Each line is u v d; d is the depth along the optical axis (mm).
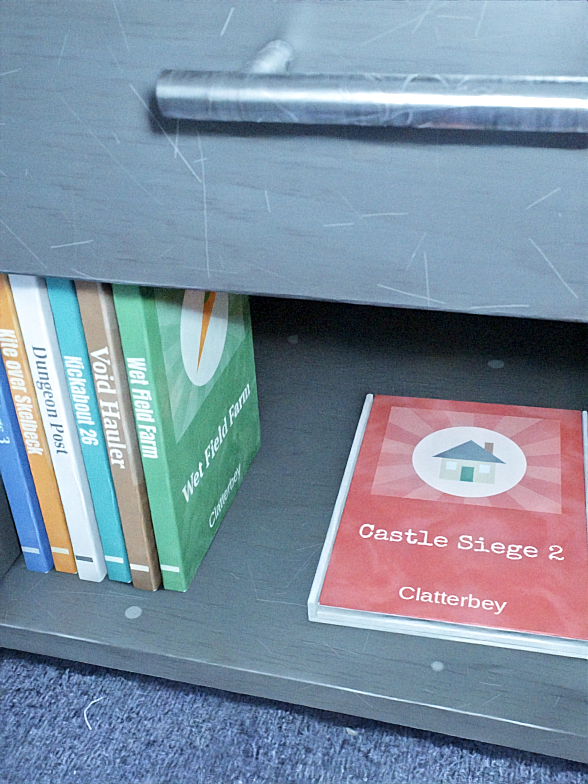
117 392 435
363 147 282
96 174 312
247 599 497
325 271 308
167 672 476
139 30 282
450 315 738
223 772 537
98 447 461
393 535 511
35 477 485
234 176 299
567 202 275
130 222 318
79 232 326
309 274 310
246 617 486
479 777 526
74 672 602
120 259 327
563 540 501
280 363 692
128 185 311
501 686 443
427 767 532
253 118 242
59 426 457
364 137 281
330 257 305
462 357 685
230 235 310
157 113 294
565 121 220
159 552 490
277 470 587
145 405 439
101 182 313
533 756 535
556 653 455
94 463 468
